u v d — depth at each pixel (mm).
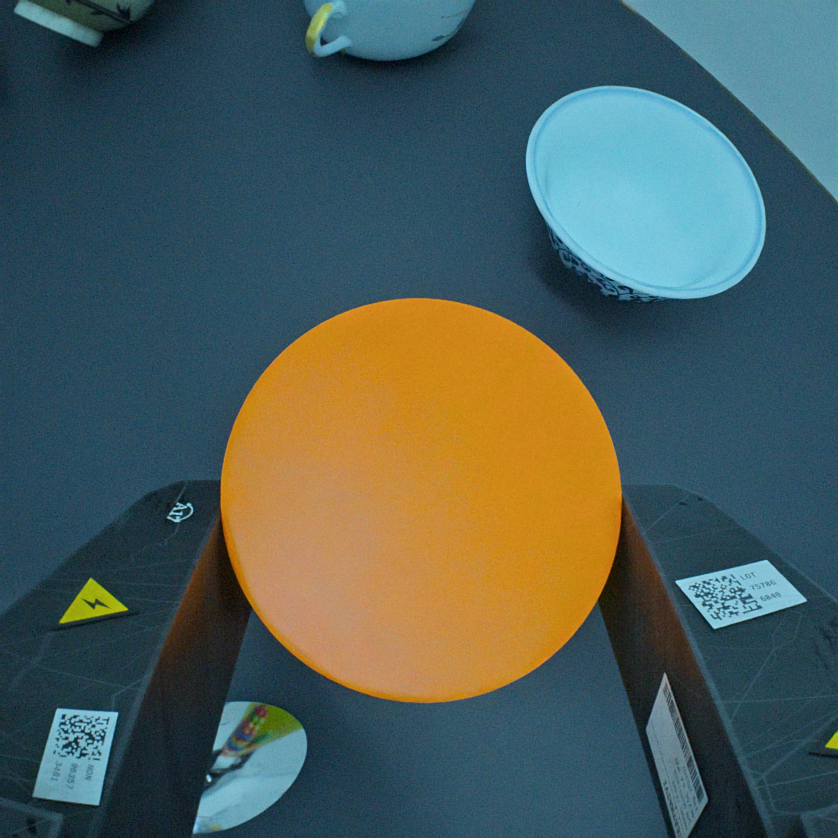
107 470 221
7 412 220
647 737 91
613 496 110
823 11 233
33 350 228
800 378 268
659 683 88
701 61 314
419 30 255
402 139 275
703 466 250
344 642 99
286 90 276
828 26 237
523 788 210
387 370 111
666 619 87
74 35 240
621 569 110
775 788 57
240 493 103
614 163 258
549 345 256
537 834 205
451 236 264
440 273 258
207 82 274
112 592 81
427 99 283
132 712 63
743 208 230
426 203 267
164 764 68
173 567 87
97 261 242
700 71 315
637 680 98
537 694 220
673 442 252
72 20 234
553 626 103
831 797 55
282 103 274
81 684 65
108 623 75
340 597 100
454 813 204
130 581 84
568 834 206
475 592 103
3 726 57
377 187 266
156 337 237
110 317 236
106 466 221
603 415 251
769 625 81
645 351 261
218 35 283
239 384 236
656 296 226
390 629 100
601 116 238
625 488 113
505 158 278
